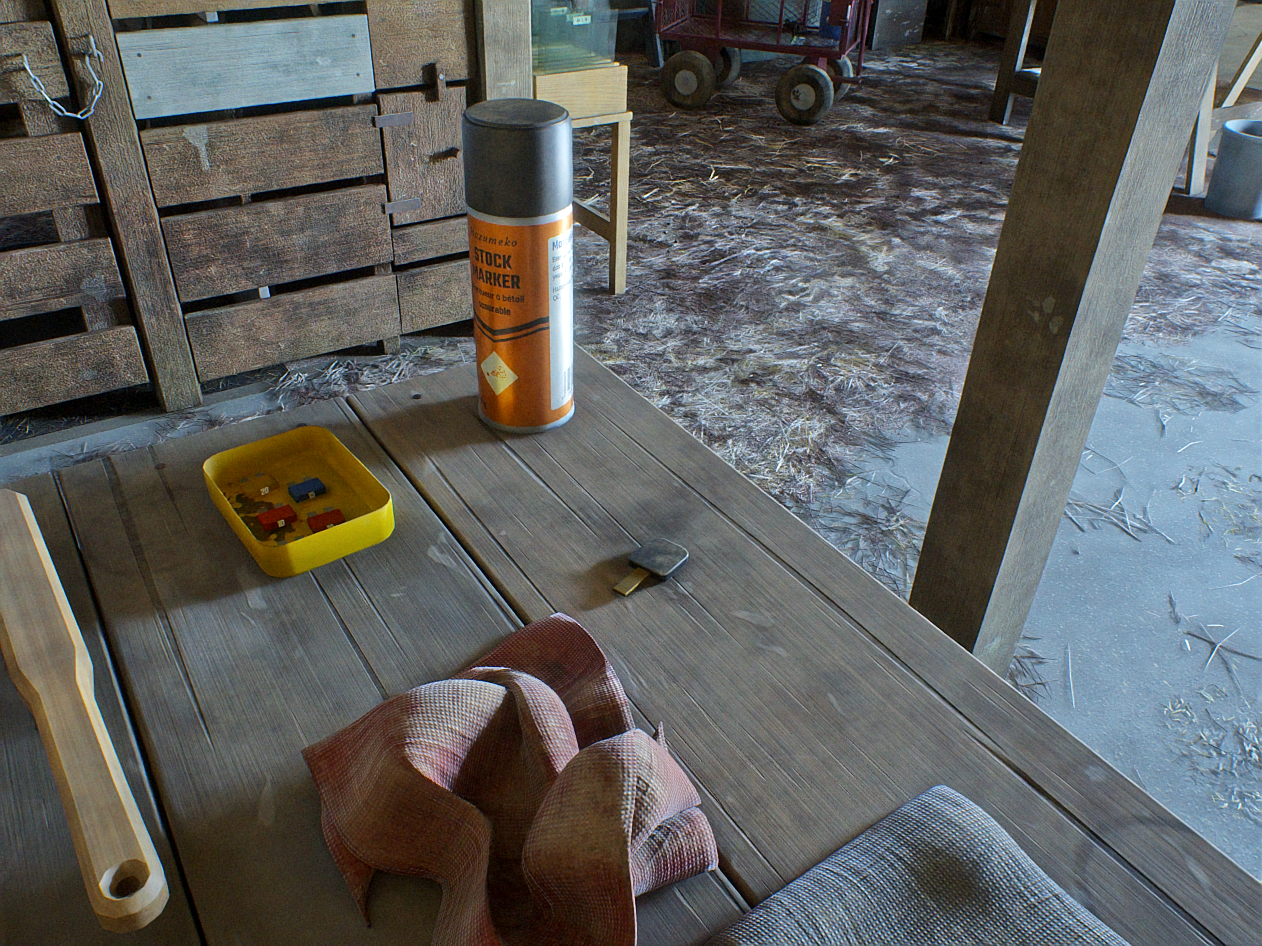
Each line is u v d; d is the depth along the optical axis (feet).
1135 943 1.259
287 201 7.383
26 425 7.486
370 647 1.648
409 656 1.634
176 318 7.352
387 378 8.232
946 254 10.772
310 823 1.369
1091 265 3.869
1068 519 6.888
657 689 1.589
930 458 7.470
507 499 1.997
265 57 6.824
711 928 1.260
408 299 8.317
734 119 14.899
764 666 1.637
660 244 10.783
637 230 11.101
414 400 2.302
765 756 1.486
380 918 1.259
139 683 1.569
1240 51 19.995
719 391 8.203
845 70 15.307
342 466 2.040
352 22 7.018
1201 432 7.886
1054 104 3.774
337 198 7.574
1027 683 5.605
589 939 1.183
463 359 8.498
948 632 5.087
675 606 1.751
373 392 2.327
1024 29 14.293
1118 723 5.381
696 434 7.636
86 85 6.334
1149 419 8.029
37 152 6.378
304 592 1.754
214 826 1.361
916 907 1.264
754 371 8.471
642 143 13.780
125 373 7.359
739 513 1.980
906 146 13.928
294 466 2.053
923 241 11.064
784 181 12.576
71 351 7.079
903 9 19.240
